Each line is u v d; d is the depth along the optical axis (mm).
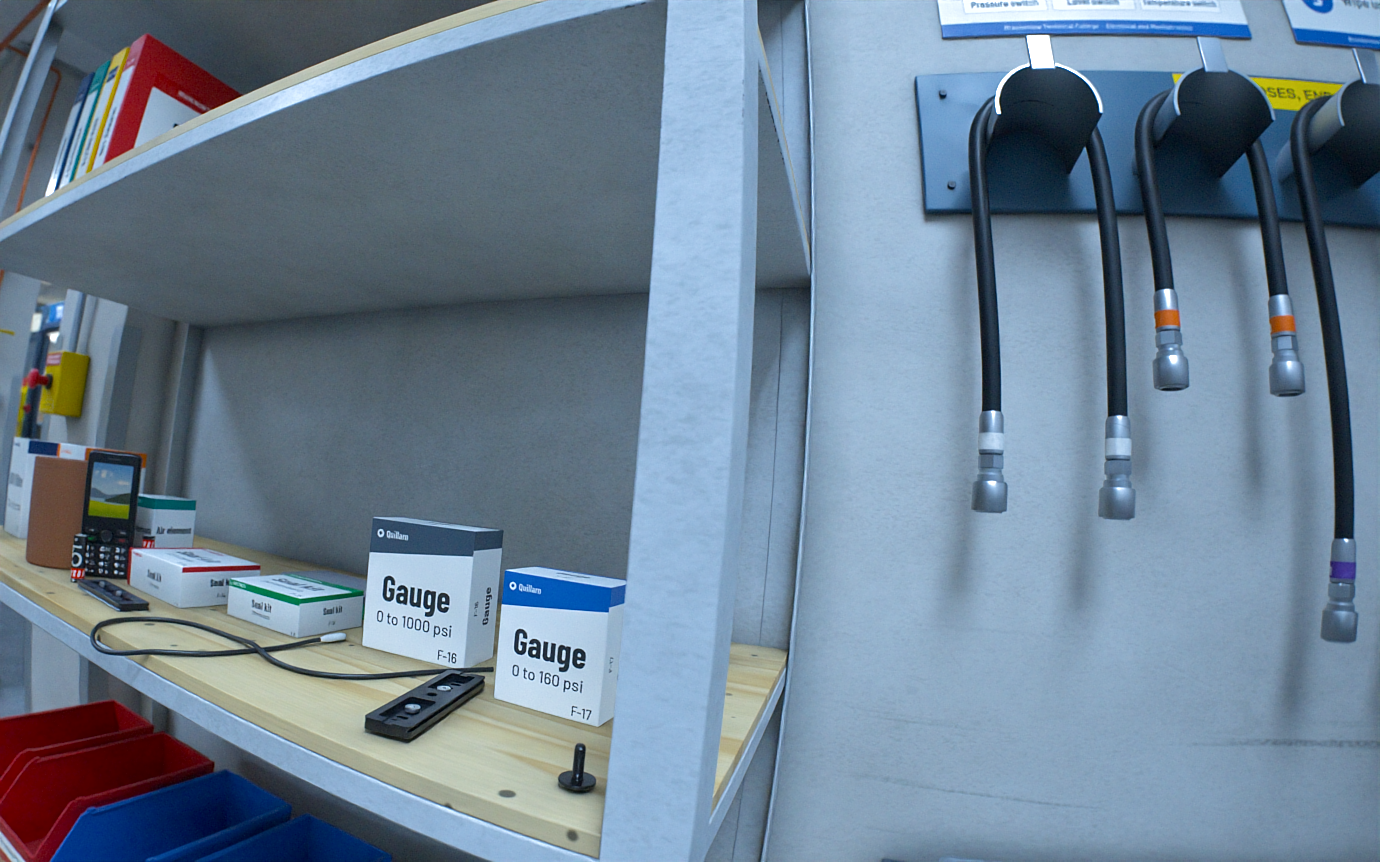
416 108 393
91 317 1144
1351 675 387
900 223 637
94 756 737
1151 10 524
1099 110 448
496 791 275
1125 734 483
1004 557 558
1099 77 543
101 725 891
